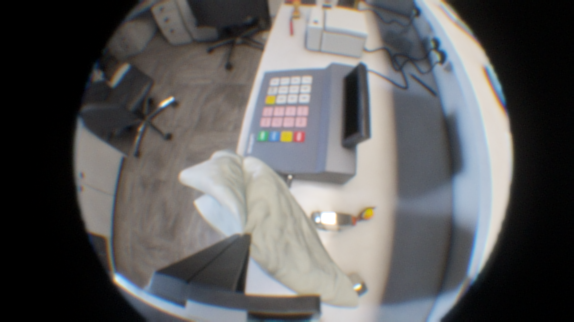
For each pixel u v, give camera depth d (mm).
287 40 669
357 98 397
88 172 822
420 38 704
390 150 538
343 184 511
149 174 1299
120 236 1135
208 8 968
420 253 447
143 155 1346
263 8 1194
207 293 57
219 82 1529
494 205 136
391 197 499
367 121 371
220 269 81
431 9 252
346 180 461
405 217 481
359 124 373
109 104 727
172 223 1195
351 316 402
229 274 77
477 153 183
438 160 528
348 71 494
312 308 54
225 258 97
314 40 596
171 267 74
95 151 907
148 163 1325
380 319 391
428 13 262
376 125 562
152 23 1673
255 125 520
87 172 808
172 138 1385
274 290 431
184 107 1465
